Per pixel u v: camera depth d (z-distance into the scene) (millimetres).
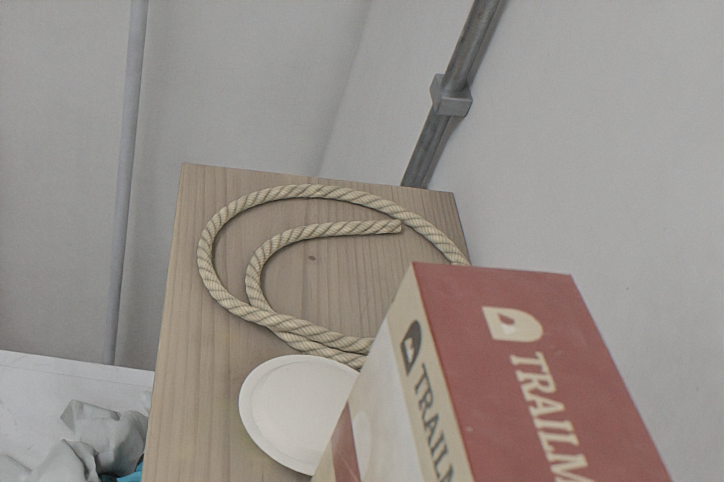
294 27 1081
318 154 1215
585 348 264
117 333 1591
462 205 612
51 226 1419
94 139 1270
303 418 452
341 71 1114
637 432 241
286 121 1185
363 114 985
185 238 594
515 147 531
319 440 444
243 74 1144
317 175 1239
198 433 473
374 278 565
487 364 259
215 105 1187
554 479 229
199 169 654
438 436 256
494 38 594
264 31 1093
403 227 604
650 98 385
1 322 1632
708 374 319
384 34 935
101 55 1163
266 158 1237
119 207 1266
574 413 245
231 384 499
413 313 287
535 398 249
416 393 277
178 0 1084
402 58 842
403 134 799
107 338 1494
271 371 485
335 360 503
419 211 617
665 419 342
